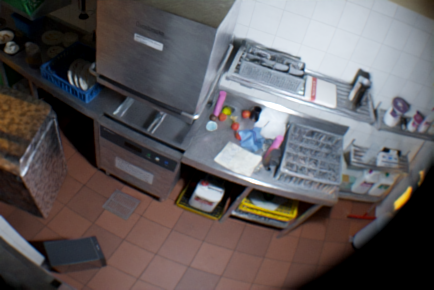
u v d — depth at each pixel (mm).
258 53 1880
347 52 1692
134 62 1608
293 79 1608
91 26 2717
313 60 1839
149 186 2098
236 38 2075
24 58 2493
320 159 1583
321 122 1919
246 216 1863
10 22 2973
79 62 2281
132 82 1675
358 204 1911
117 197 2200
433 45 1300
